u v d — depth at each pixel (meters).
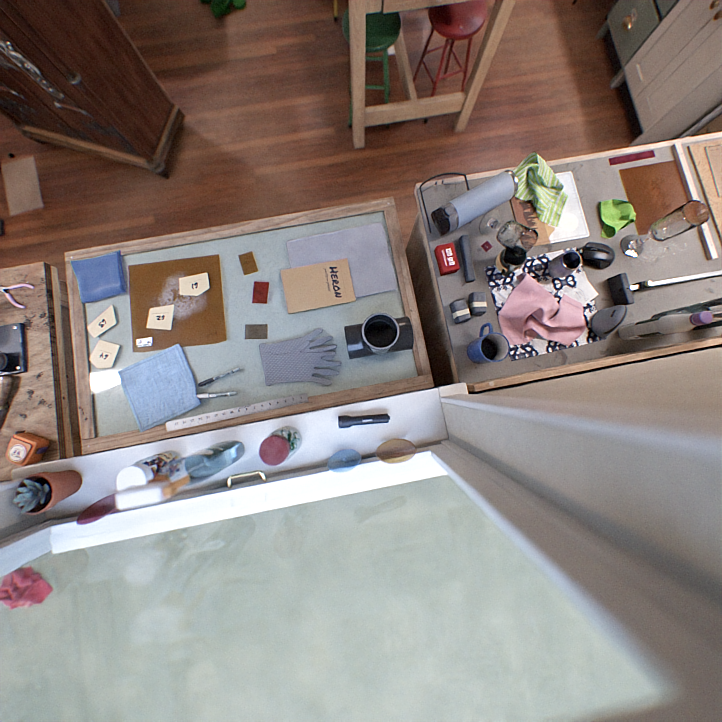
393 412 0.670
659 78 1.614
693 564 0.173
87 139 1.639
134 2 1.920
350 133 1.839
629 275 0.817
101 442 0.791
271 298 0.846
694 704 0.127
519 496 0.338
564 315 0.766
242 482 0.657
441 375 1.004
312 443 0.661
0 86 1.411
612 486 0.223
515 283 0.809
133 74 1.439
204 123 1.834
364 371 0.827
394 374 0.827
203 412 0.810
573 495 0.270
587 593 0.193
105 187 1.781
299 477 0.612
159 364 0.814
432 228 0.825
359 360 0.830
